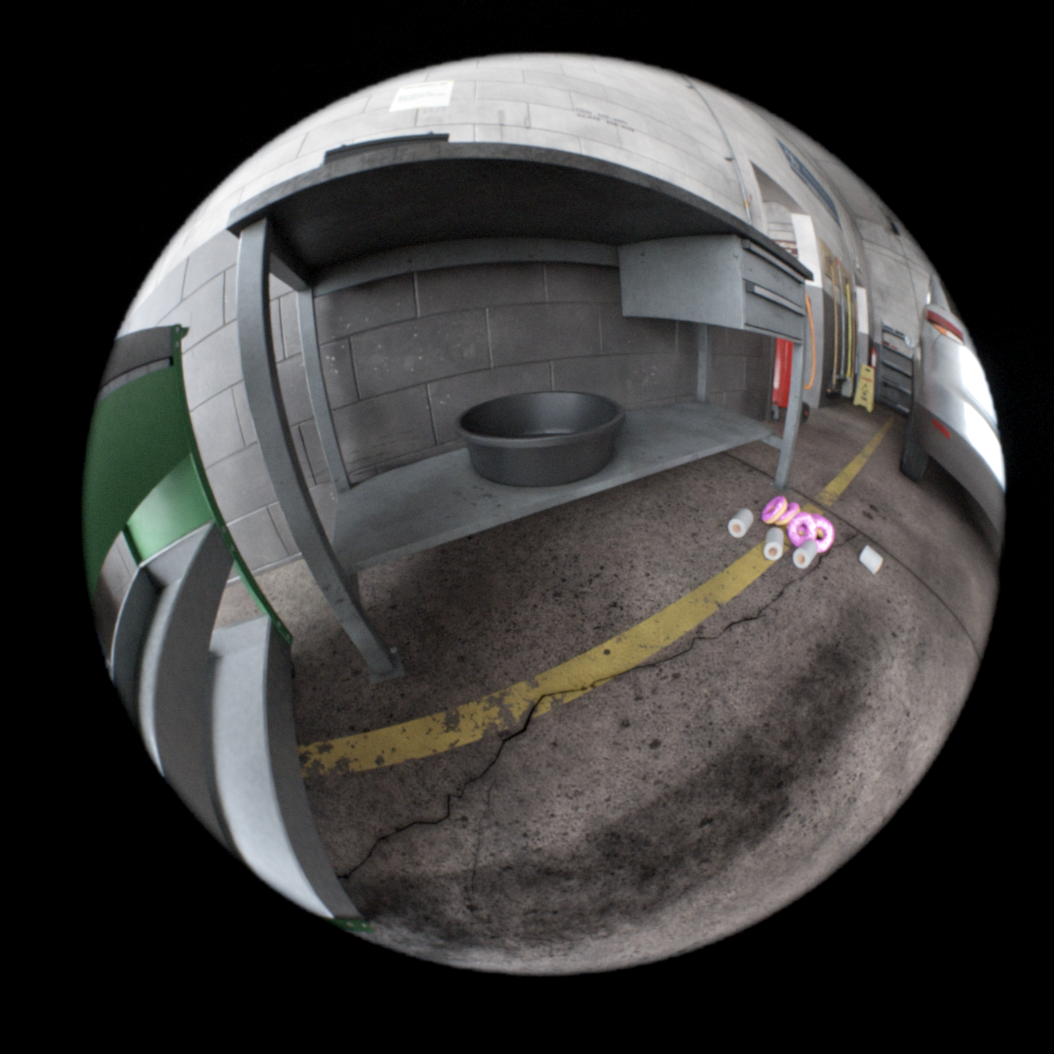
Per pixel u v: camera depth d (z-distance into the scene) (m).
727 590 0.728
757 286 0.553
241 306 0.216
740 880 0.157
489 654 0.647
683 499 1.083
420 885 0.213
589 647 0.648
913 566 0.600
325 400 0.702
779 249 0.507
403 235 0.507
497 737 0.488
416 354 0.845
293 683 0.538
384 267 0.608
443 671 0.611
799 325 0.732
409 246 0.605
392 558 0.610
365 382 0.811
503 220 0.542
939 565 0.535
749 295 0.580
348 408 0.820
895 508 0.899
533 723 0.512
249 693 0.415
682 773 0.390
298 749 0.400
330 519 0.933
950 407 0.403
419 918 0.137
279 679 0.428
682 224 0.508
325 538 0.452
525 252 0.747
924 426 0.676
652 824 0.319
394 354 0.814
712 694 0.511
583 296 0.974
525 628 0.701
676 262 0.684
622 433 1.020
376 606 0.763
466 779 0.415
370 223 0.371
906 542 0.707
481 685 0.584
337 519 0.713
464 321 0.859
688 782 0.372
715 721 0.462
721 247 0.537
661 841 0.287
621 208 0.461
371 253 0.566
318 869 0.131
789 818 0.232
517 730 0.500
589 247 0.807
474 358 0.931
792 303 0.643
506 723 0.513
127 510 0.119
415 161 0.199
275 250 0.239
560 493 0.735
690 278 0.676
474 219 0.506
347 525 0.687
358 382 0.800
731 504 1.038
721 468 1.263
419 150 0.187
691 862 0.233
